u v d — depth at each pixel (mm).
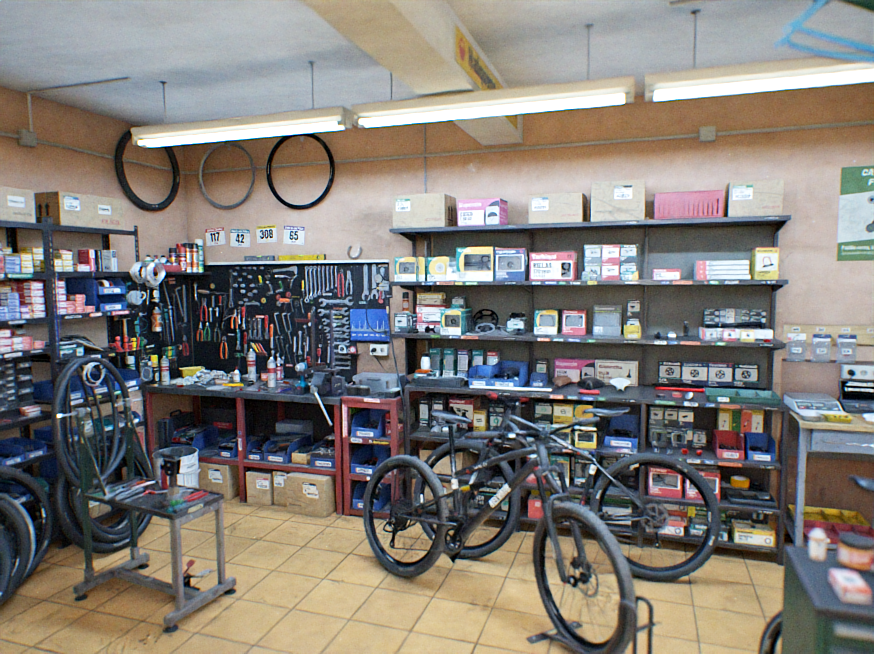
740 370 4149
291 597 3393
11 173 3976
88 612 3263
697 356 4250
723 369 4182
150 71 3647
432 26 2567
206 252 5473
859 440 3508
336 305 5087
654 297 4306
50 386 4053
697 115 4123
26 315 3781
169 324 5307
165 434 5043
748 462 3732
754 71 2771
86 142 4504
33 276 3799
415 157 4762
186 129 3767
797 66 2716
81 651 2920
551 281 4178
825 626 1748
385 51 2636
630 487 4079
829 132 3892
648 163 4246
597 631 3048
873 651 1714
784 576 2138
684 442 4063
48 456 3919
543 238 4515
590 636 3006
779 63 2730
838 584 1809
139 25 2977
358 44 2553
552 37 3172
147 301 5066
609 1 2757
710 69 2817
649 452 3600
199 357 5574
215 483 4880
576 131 4380
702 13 2893
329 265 5076
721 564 3735
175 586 3119
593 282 4090
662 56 3465
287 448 4768
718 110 4081
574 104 3100
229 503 4802
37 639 3020
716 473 3828
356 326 5042
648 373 4362
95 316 4235
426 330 4585
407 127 4778
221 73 3693
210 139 3804
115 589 3496
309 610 3261
